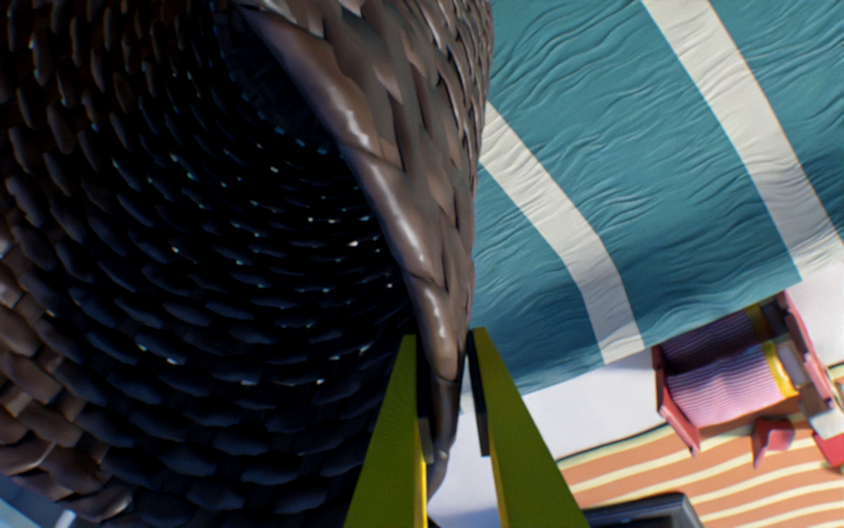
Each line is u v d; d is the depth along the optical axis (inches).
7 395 8.87
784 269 13.85
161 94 13.68
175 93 14.08
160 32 13.21
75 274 10.75
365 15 3.85
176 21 13.69
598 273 17.04
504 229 17.40
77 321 10.40
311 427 9.11
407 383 4.56
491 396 4.24
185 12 13.97
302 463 8.62
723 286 14.75
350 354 10.15
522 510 3.08
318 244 13.82
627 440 22.15
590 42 13.51
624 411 21.35
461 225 4.74
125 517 8.43
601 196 15.95
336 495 7.47
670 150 14.64
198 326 11.62
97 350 10.36
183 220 13.22
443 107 4.81
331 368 10.22
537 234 17.23
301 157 16.57
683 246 15.51
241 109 16.23
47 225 10.54
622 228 16.29
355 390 9.25
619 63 13.64
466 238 4.90
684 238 15.50
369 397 8.60
